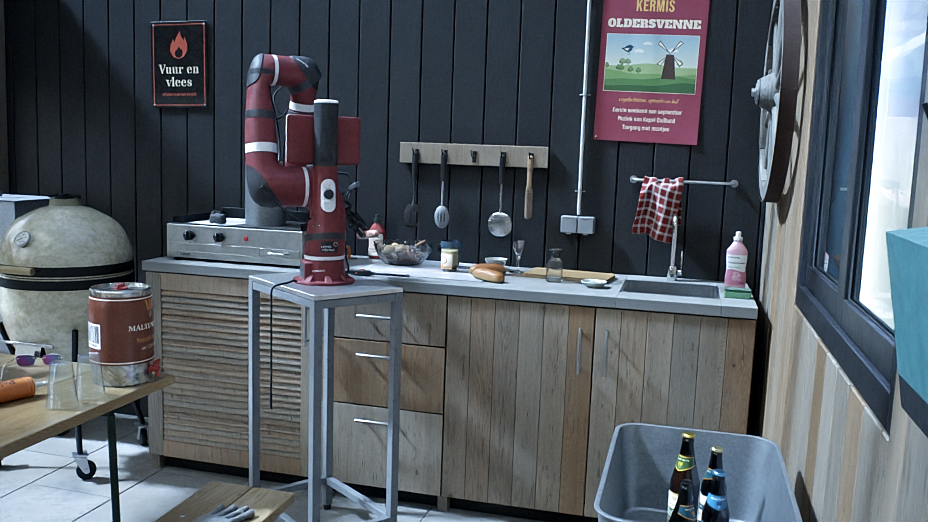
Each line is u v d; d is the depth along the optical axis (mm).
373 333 3262
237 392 3457
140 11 4020
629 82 3476
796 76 2420
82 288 3401
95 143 4173
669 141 3463
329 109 2788
